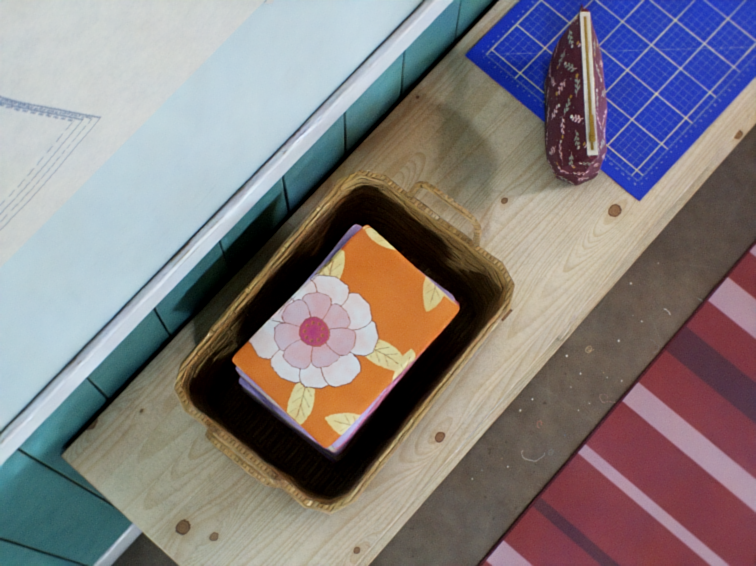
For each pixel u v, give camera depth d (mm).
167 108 1184
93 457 1607
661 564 2369
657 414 2441
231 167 1434
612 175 1714
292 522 1591
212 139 1328
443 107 1737
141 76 1091
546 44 1761
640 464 2416
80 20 946
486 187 1709
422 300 1496
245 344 1482
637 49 1762
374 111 1700
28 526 1748
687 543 2380
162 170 1278
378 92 1655
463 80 1748
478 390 1638
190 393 1503
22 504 1653
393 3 1490
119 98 1086
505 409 2443
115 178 1199
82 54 983
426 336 1484
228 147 1382
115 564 2356
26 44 909
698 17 1776
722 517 2393
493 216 1698
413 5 1554
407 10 1549
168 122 1208
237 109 1326
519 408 2444
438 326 1488
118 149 1160
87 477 1601
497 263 1537
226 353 1577
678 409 2444
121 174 1204
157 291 1478
